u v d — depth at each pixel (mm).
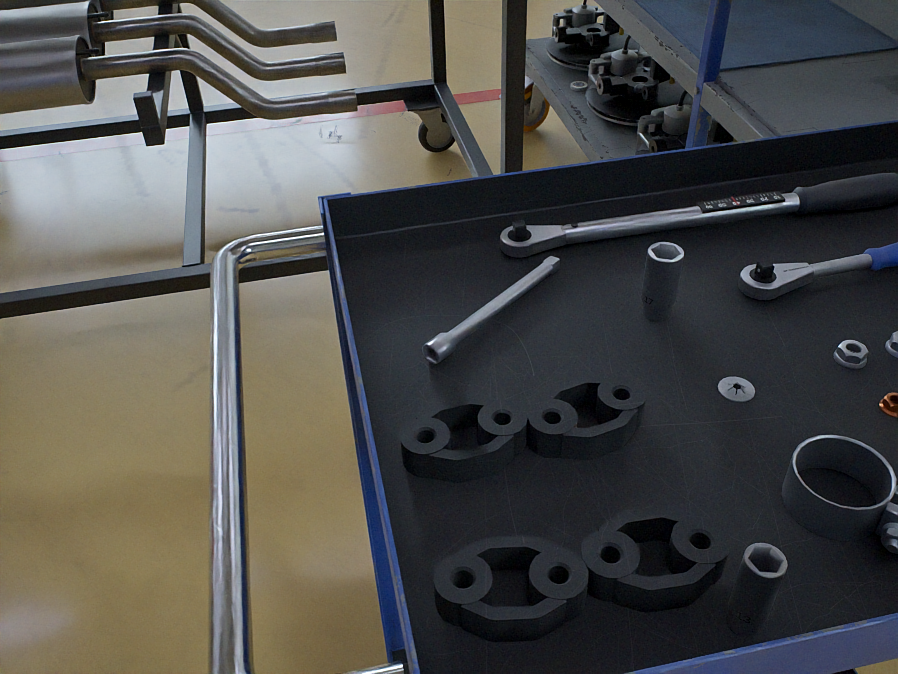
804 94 1429
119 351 1953
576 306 647
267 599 1443
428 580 467
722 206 708
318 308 2050
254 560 1504
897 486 474
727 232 716
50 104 1716
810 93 1431
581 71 2450
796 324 622
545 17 3472
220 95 3002
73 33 1842
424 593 461
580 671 424
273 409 1792
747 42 1597
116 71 1763
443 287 671
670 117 1964
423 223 737
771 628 438
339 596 1442
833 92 1431
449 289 669
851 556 469
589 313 640
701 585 445
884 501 463
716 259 687
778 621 441
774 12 1709
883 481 487
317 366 1890
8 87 1669
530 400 571
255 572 1485
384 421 561
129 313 2061
